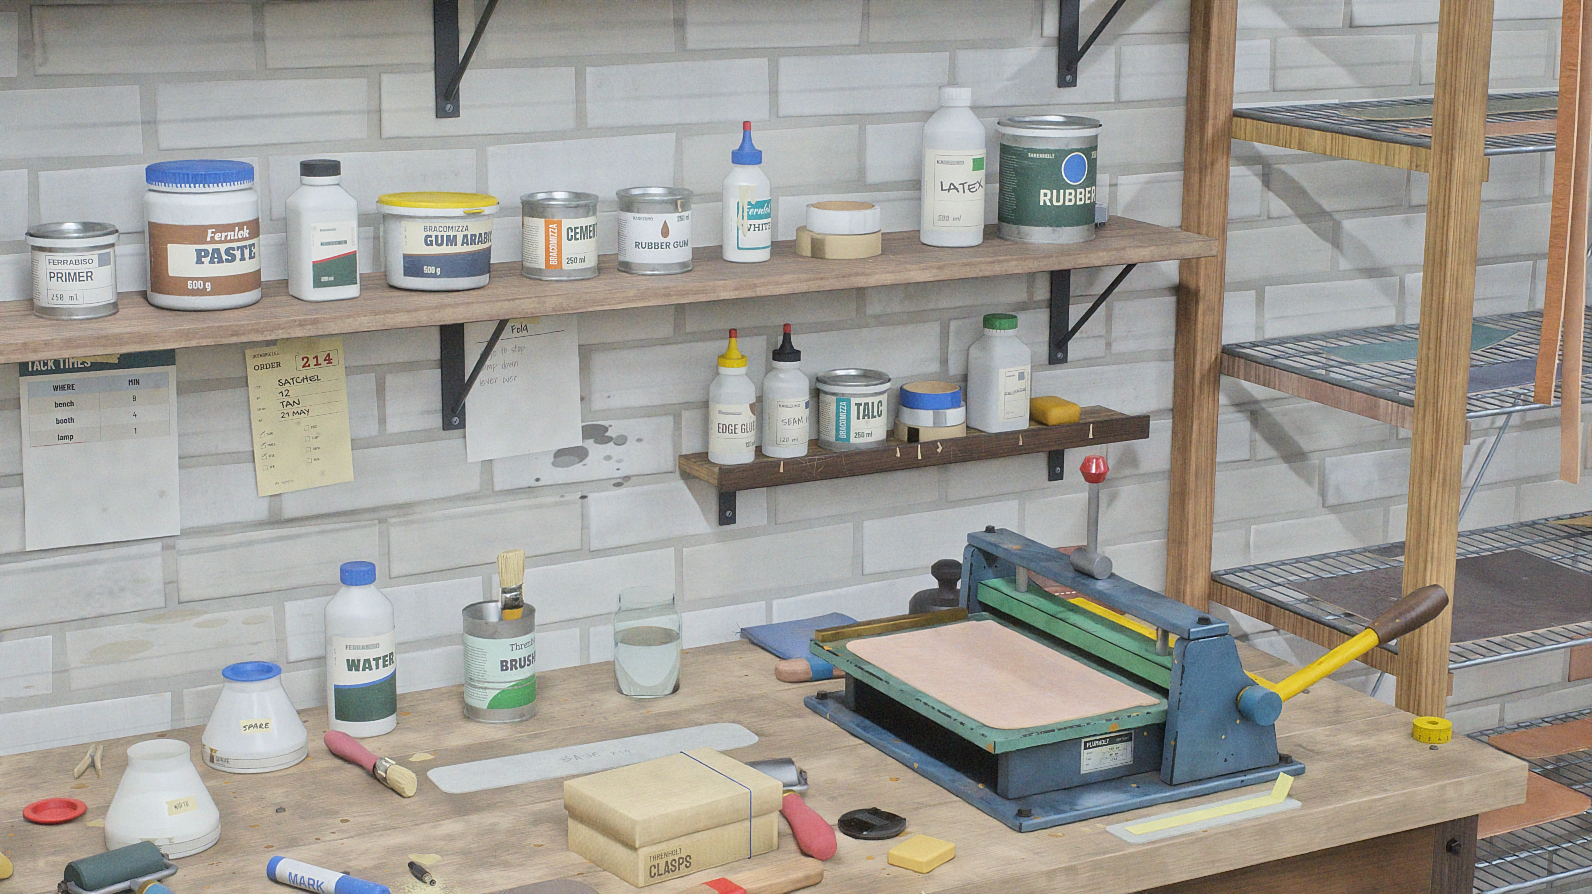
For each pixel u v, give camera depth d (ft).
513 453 9.187
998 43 9.826
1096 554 8.624
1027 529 10.346
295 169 8.606
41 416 8.357
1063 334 10.204
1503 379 9.851
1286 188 10.616
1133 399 10.463
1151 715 8.195
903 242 9.504
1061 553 8.918
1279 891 8.280
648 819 7.453
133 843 7.635
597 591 9.473
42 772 8.330
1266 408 10.818
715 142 9.332
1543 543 11.149
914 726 8.722
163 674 8.746
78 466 8.449
